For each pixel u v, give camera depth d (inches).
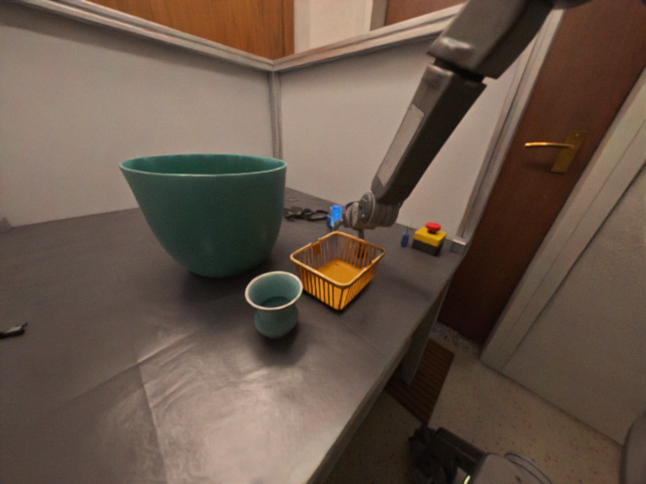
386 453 29.67
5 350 12.03
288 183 48.03
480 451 20.12
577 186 29.13
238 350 12.58
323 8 44.01
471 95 10.29
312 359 12.30
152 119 30.59
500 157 20.72
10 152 23.40
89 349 12.26
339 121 34.00
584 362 32.15
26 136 23.77
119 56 26.58
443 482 25.41
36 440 8.78
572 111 28.67
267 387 10.87
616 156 24.70
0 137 22.69
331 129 35.53
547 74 29.20
